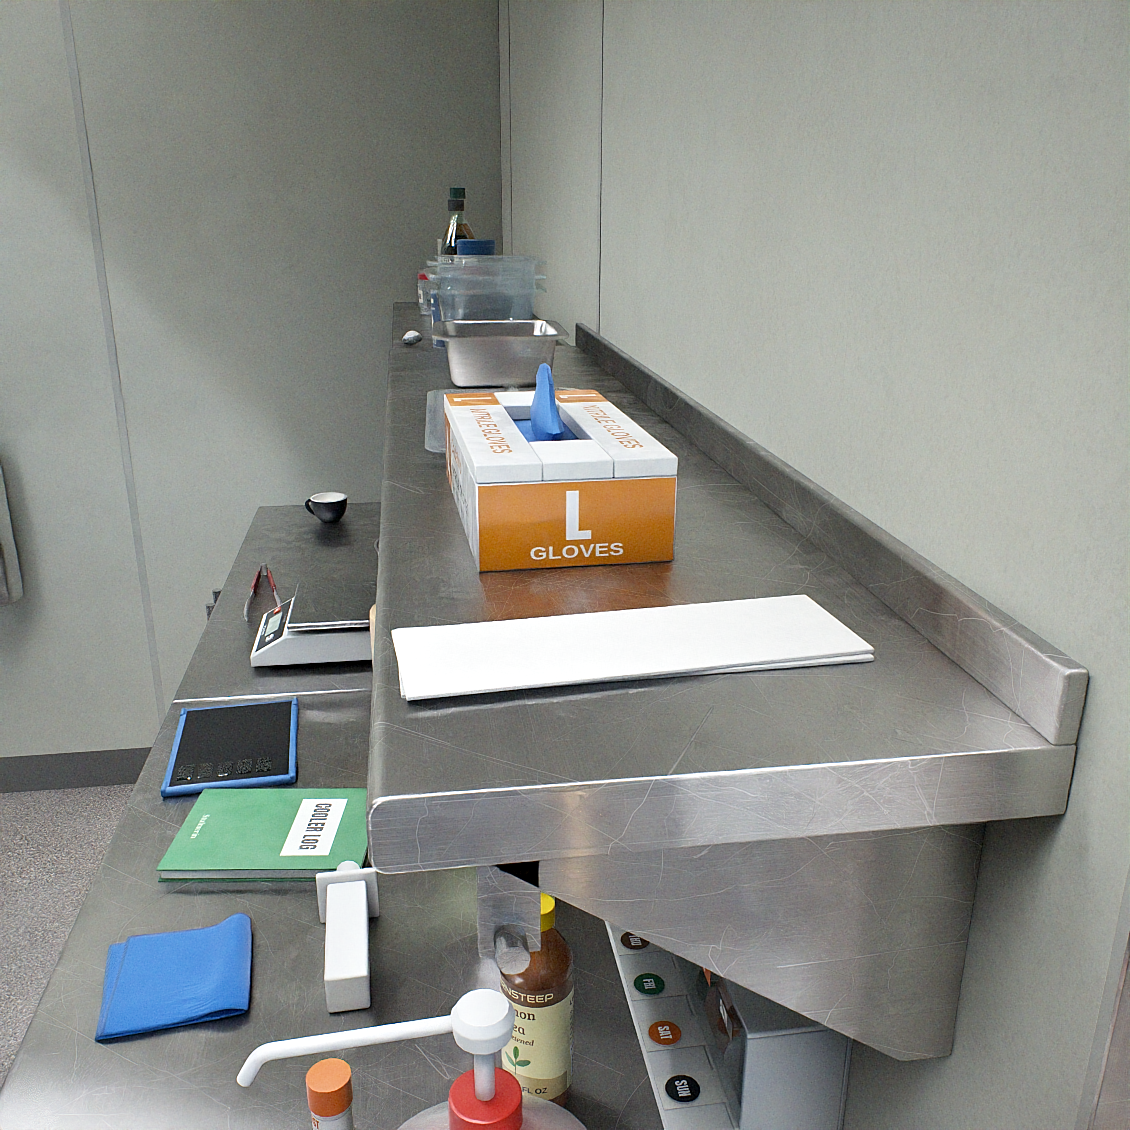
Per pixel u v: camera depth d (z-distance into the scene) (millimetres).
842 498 693
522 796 419
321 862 1322
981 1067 550
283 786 1526
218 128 2689
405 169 2789
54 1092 1004
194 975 1141
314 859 1328
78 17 2563
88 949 1195
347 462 3018
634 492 658
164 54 2617
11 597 2845
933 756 444
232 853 1339
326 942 1132
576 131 1633
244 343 2868
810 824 445
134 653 3104
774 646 538
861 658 531
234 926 1196
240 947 1168
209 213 2750
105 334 2805
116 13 2573
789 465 776
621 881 508
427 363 1473
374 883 1230
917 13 564
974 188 517
